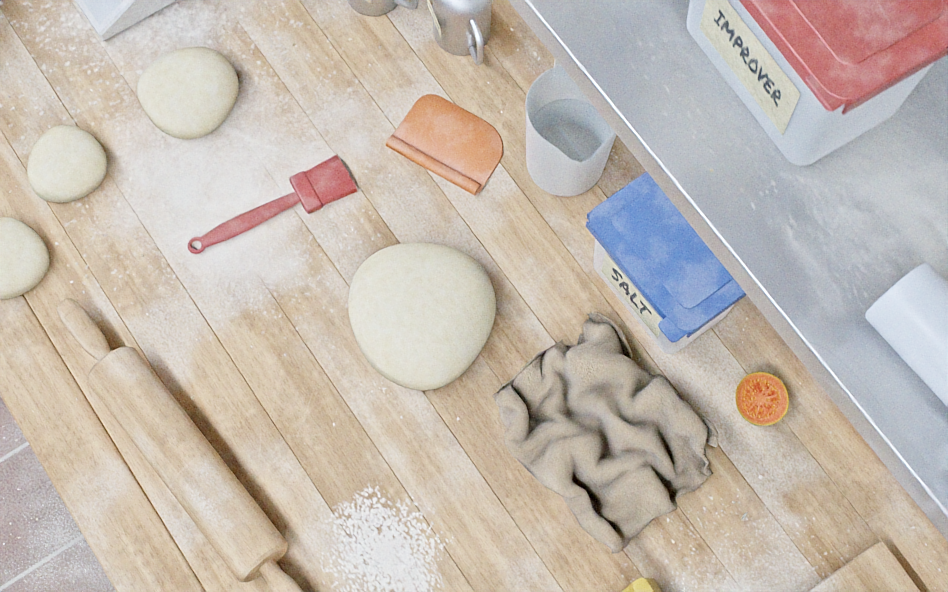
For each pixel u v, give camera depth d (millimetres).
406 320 1527
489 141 1691
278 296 1619
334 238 1646
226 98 1672
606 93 1018
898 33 882
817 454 1558
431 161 1668
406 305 1531
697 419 1508
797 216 984
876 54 878
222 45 1739
